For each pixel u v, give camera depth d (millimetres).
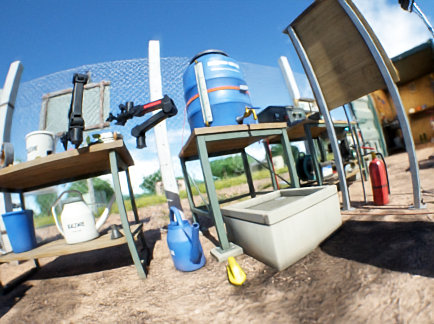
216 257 844
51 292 438
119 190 726
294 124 1462
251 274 648
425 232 440
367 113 3570
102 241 712
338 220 828
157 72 1621
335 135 1135
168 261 918
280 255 630
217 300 505
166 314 437
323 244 736
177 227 796
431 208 570
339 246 664
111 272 777
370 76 782
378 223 717
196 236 631
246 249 843
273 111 1694
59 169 698
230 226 966
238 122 1117
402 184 1152
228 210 945
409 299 233
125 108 967
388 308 248
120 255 1084
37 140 638
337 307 337
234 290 554
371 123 3650
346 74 914
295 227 681
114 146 722
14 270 516
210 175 925
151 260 954
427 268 283
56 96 1158
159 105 948
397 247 463
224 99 1107
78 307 393
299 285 495
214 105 1105
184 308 471
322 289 435
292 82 2570
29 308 246
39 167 538
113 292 556
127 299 516
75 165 753
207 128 942
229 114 1113
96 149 676
